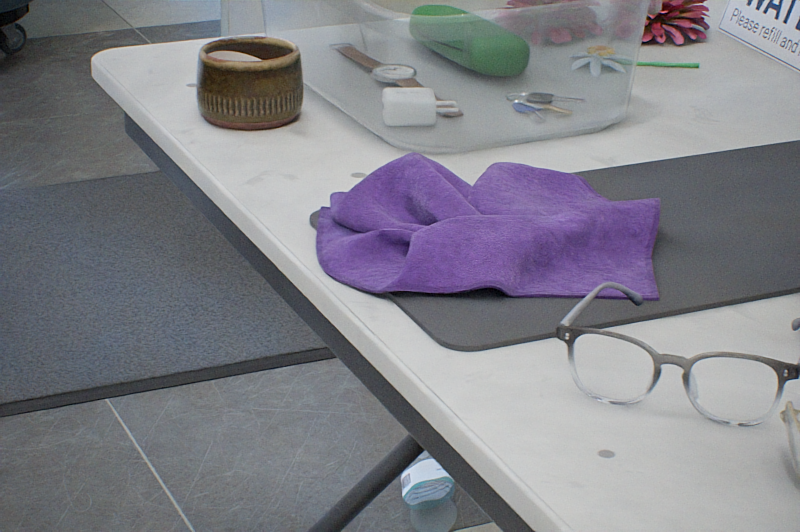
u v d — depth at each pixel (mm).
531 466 995
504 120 1544
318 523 1822
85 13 4608
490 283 1182
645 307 1183
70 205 3350
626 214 1260
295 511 2380
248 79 1486
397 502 2406
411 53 1724
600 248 1248
